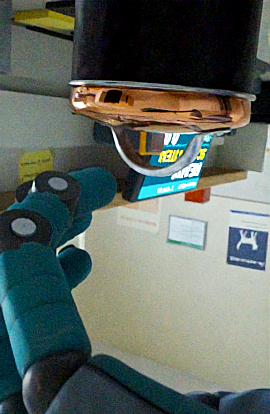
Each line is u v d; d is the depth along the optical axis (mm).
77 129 1051
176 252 4019
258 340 3752
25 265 107
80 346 96
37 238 114
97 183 139
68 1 637
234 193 3720
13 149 935
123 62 254
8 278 106
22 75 926
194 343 4026
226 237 3790
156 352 4217
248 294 3752
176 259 4025
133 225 4194
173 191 1180
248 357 3807
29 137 928
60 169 1066
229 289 3824
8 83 899
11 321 101
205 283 3920
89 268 191
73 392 85
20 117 900
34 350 94
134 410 84
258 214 3646
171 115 254
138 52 250
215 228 3827
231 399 499
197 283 3955
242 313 3793
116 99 257
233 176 1701
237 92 264
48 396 88
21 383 107
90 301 4511
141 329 4268
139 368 4104
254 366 3791
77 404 84
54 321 97
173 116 254
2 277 107
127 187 1029
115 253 4317
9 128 880
